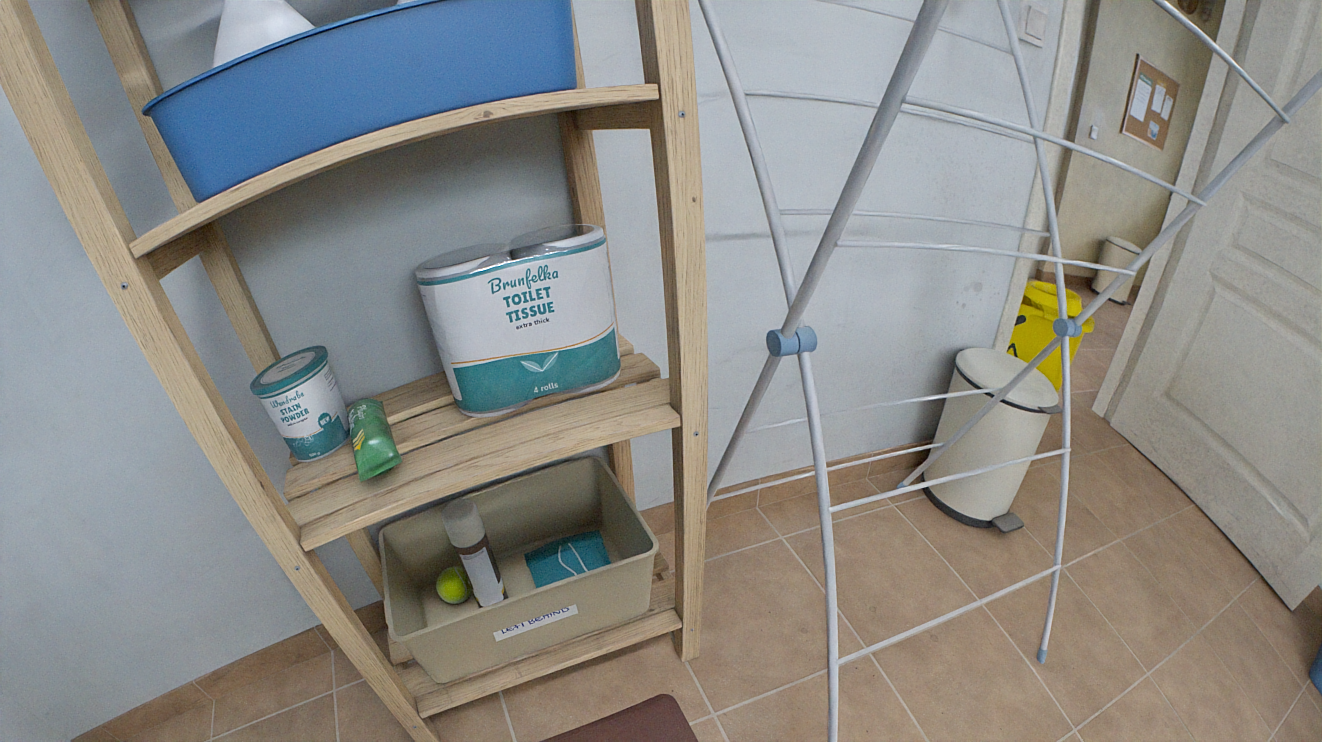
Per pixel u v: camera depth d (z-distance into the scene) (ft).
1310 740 1.928
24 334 1.385
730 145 1.792
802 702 3.001
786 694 3.044
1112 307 6.665
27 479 1.884
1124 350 3.575
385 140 0.897
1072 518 3.484
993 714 2.738
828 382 3.142
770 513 3.855
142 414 1.989
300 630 3.503
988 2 0.994
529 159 1.713
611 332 1.910
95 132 0.935
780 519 3.808
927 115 1.232
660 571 3.196
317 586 1.992
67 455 1.925
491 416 2.058
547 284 1.651
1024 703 2.731
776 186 1.999
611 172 1.839
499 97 0.952
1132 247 5.667
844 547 3.587
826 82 1.513
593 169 1.711
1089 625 2.921
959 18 1.113
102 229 0.765
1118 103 3.634
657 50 0.830
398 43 0.746
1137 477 3.693
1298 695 2.137
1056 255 1.572
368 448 1.824
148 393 1.927
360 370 2.313
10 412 1.595
